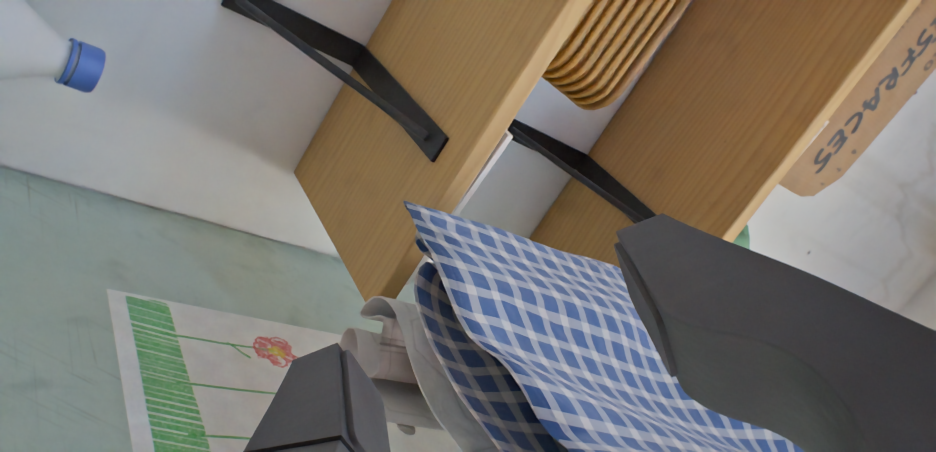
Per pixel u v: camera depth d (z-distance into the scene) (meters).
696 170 0.845
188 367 0.576
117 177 0.721
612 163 0.936
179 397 0.543
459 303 0.436
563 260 0.601
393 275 0.624
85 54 0.560
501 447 0.379
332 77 0.763
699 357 0.112
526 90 0.582
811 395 0.100
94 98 0.674
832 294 0.103
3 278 0.548
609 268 0.665
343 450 0.114
